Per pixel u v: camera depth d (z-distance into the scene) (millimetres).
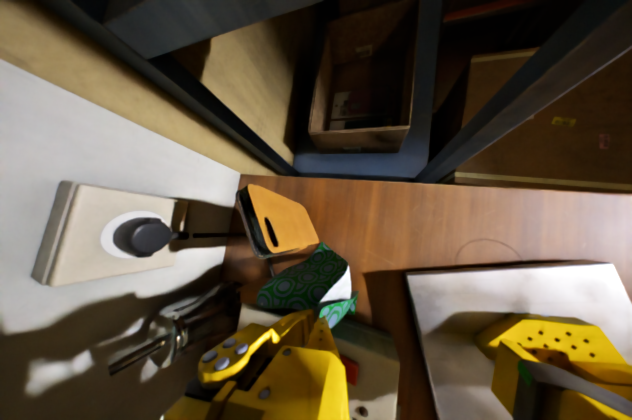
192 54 230
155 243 155
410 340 199
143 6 117
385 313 212
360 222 238
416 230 214
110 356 177
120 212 146
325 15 599
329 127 524
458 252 196
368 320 217
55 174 133
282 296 180
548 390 101
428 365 177
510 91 148
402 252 215
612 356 130
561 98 350
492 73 397
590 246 163
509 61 389
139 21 128
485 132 187
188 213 237
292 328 113
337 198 254
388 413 157
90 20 131
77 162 143
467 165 387
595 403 85
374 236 229
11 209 118
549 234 174
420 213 215
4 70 111
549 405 99
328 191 260
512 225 184
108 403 180
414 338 198
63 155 136
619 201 161
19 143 118
